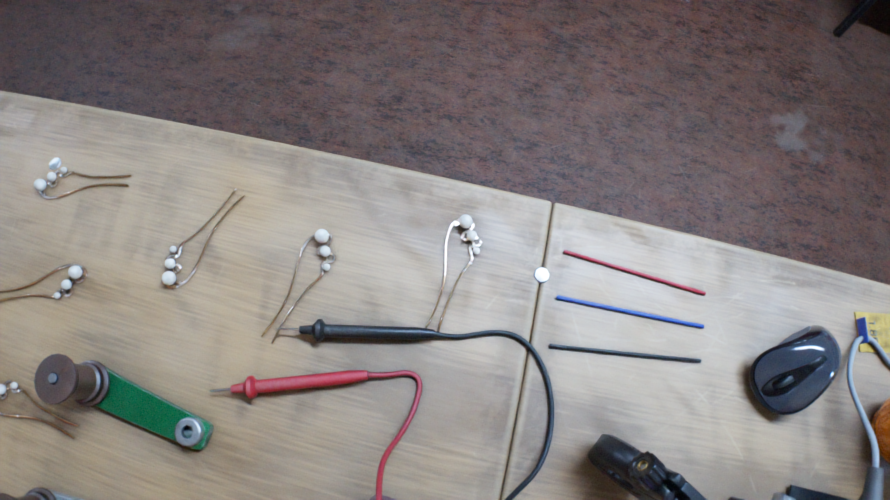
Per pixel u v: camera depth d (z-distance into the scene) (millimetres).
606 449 318
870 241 1407
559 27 1617
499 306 394
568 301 398
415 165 1416
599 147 1464
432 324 387
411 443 357
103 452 340
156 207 409
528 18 1624
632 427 366
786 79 1605
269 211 413
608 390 375
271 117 1452
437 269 402
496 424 364
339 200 419
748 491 351
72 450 339
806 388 349
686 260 414
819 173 1480
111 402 346
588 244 415
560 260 409
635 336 390
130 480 335
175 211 409
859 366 388
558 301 397
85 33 1549
